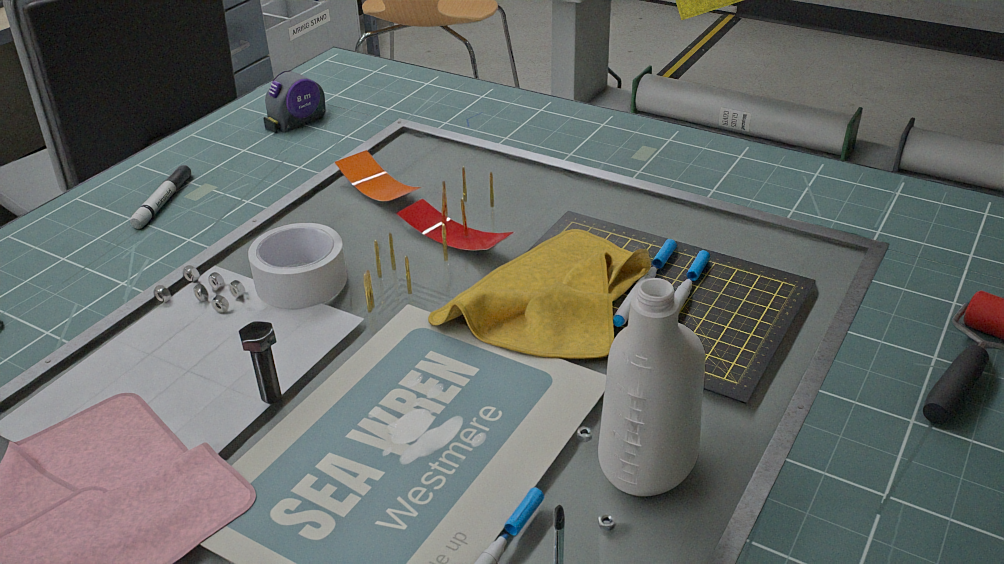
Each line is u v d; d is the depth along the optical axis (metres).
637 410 0.732
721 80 3.588
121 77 1.846
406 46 3.947
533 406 0.877
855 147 2.677
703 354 0.741
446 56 3.850
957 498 0.778
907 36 3.796
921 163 2.482
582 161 1.255
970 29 3.663
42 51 1.703
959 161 2.432
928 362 0.914
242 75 2.861
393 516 0.777
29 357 0.959
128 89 1.870
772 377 0.917
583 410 0.870
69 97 1.782
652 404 0.726
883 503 0.776
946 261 1.048
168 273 1.072
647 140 1.297
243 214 1.171
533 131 1.329
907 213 1.129
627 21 4.103
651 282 0.703
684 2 2.274
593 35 2.855
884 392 0.882
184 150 1.312
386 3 2.825
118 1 1.771
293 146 1.313
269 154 1.296
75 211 1.188
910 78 3.554
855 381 0.895
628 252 1.068
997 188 2.427
